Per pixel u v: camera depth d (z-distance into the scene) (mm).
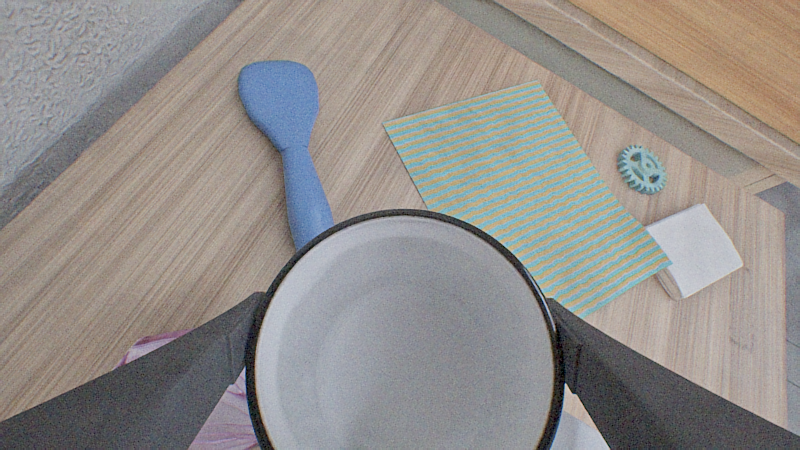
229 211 275
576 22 423
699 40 406
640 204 380
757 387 339
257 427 107
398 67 362
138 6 282
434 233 137
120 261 246
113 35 275
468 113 363
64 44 245
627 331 325
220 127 295
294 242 262
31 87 240
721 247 367
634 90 478
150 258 251
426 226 136
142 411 76
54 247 239
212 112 298
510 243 324
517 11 441
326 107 326
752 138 443
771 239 412
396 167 323
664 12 399
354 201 302
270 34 337
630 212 373
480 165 345
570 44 445
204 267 257
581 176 372
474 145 351
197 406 93
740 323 360
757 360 350
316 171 303
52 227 243
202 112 296
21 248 234
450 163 337
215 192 277
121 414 74
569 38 440
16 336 219
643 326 331
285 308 128
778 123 438
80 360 223
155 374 87
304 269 131
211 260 260
